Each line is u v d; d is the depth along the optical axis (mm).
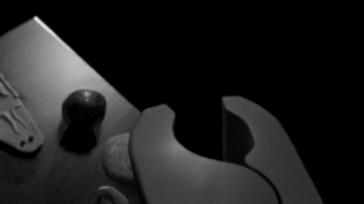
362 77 2421
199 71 1671
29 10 1365
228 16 1592
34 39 377
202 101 1595
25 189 307
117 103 392
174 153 129
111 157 352
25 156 319
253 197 104
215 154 1495
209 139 1516
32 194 308
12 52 358
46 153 330
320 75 2172
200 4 1532
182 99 1542
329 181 1777
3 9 1312
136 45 1551
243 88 1770
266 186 107
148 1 1714
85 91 329
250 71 1857
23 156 318
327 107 2056
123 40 1528
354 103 2220
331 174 1806
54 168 327
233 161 179
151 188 112
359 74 2419
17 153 317
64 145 341
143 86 1470
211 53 1770
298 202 100
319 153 1834
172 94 1527
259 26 2085
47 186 317
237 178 112
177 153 129
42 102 350
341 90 2213
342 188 1799
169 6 1658
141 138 144
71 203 321
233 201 103
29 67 360
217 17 1641
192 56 1696
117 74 1433
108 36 1497
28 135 319
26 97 344
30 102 344
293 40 2199
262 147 127
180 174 117
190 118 1516
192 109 1547
